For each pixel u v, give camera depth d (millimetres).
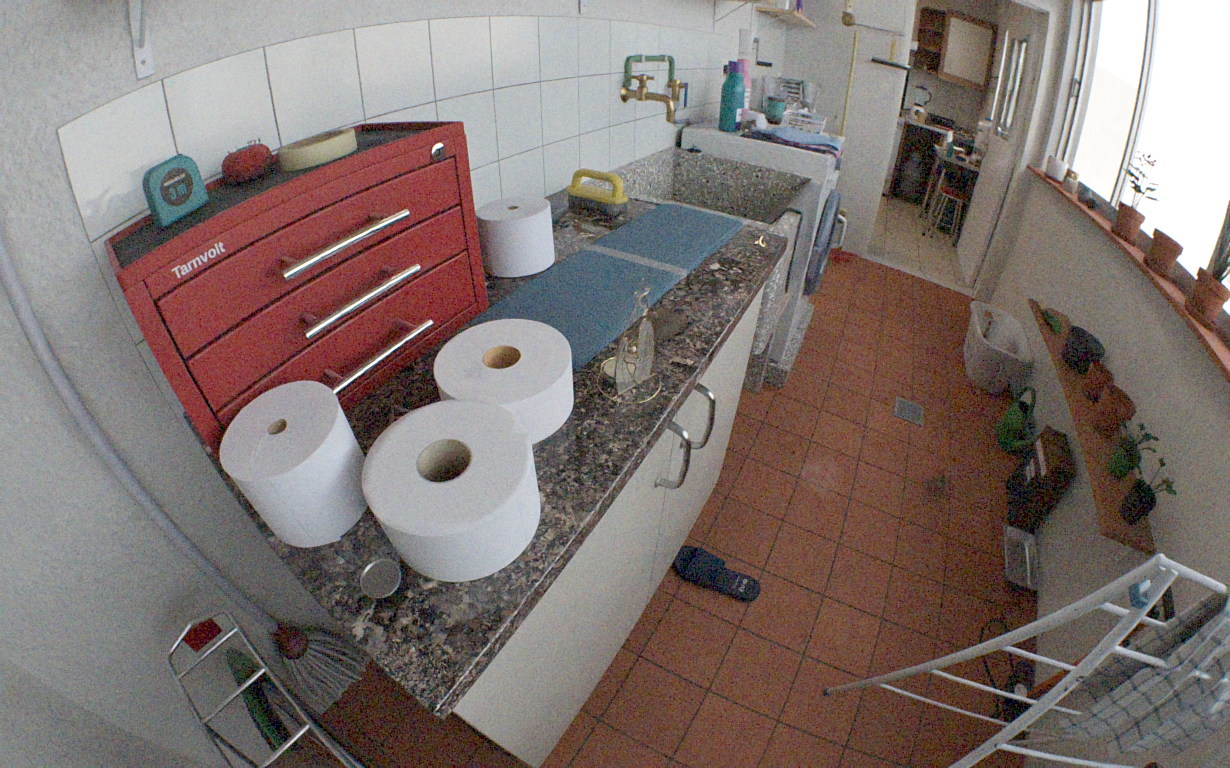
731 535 1382
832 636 1106
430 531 316
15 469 256
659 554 980
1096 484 766
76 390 340
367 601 337
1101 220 1148
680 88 1381
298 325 415
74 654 321
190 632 428
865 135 2549
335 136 446
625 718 969
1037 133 1861
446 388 452
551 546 390
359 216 436
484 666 323
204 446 454
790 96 2332
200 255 298
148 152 345
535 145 984
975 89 3310
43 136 208
